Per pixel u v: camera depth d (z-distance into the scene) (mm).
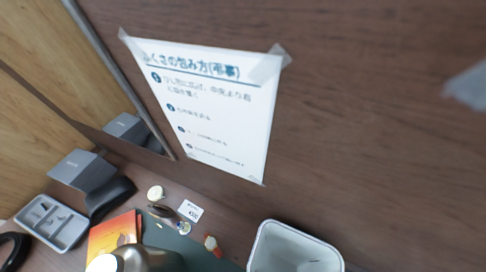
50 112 576
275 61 116
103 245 462
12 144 518
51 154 611
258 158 223
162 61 163
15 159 533
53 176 512
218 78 149
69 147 656
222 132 213
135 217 507
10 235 497
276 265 420
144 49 161
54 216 540
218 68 141
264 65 122
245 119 175
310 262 404
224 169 303
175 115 232
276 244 442
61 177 507
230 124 193
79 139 679
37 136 564
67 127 631
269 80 129
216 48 128
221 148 247
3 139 498
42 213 549
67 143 646
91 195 527
